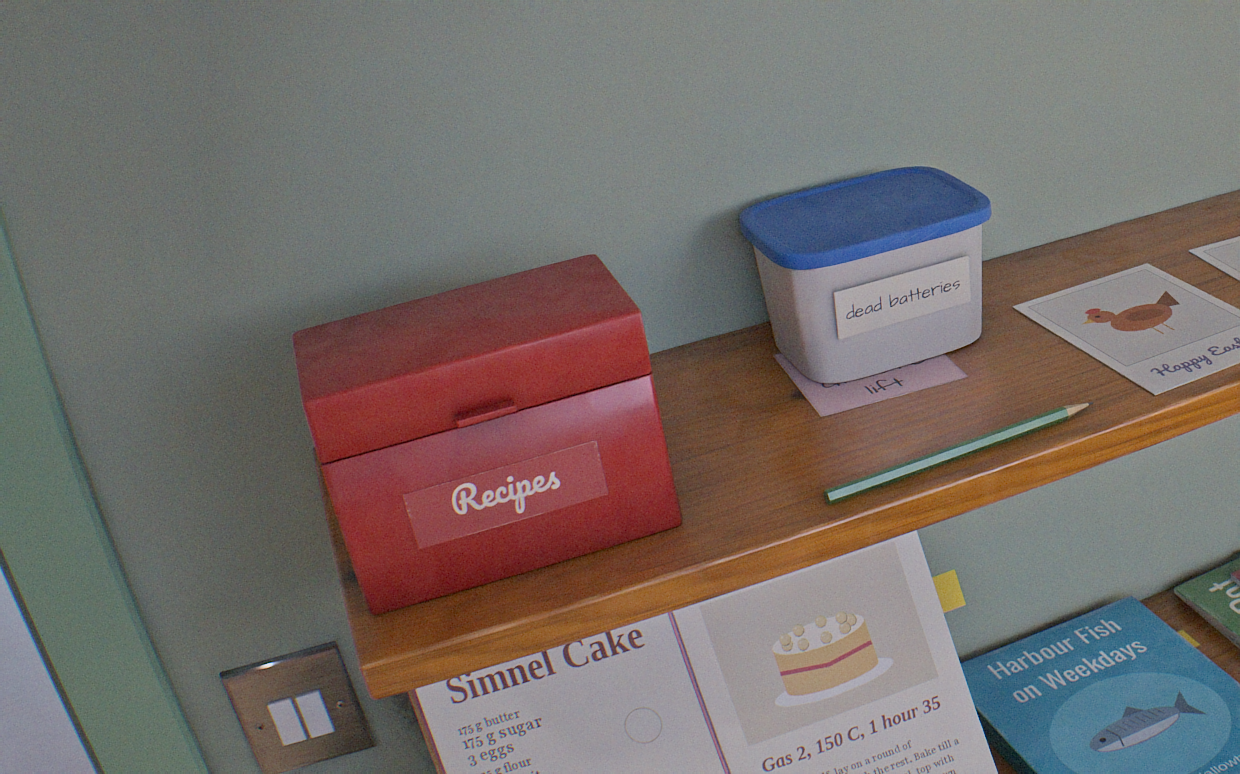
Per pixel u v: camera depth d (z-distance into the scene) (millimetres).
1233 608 1140
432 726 760
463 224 807
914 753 889
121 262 694
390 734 858
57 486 684
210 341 735
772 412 817
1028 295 951
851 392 835
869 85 927
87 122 664
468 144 796
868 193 894
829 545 712
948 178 907
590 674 810
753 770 841
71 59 651
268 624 794
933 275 850
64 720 2180
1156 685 1045
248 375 753
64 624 708
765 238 829
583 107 829
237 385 751
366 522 614
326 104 742
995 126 985
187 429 738
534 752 784
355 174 763
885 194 891
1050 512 1106
